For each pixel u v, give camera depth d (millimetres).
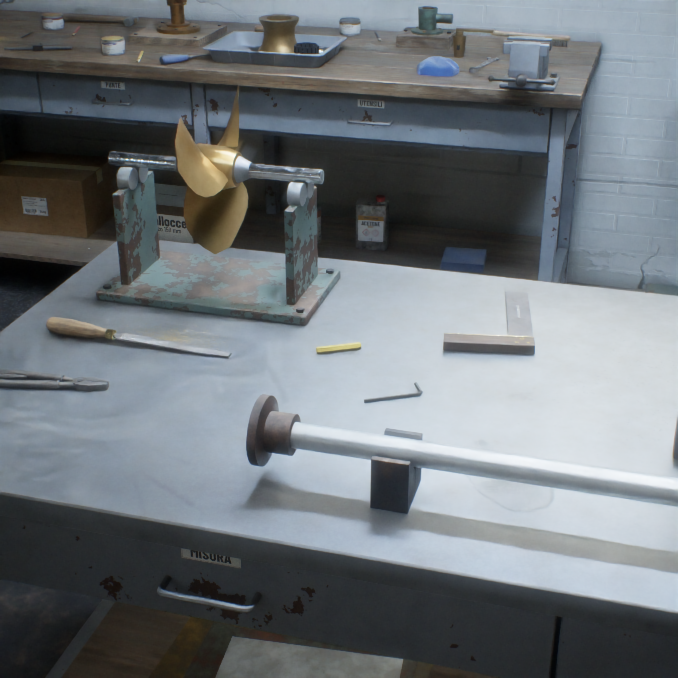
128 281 2029
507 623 1383
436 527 1399
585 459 1539
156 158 1973
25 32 3960
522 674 1412
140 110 3606
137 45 3759
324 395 1702
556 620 1375
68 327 1869
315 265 2048
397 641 1445
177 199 4094
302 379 1748
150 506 1440
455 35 3561
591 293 2042
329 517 1418
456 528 1397
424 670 2106
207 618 1522
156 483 1488
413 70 3424
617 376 1755
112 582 1543
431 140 3379
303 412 1656
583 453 1553
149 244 2096
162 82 3541
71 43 3790
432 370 1774
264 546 1383
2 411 1660
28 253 3995
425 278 2105
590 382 1738
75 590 1570
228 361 1803
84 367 1785
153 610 2265
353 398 1694
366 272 2132
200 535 1404
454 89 3249
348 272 2132
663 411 1657
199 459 1541
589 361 1801
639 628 1280
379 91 3314
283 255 2209
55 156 4305
